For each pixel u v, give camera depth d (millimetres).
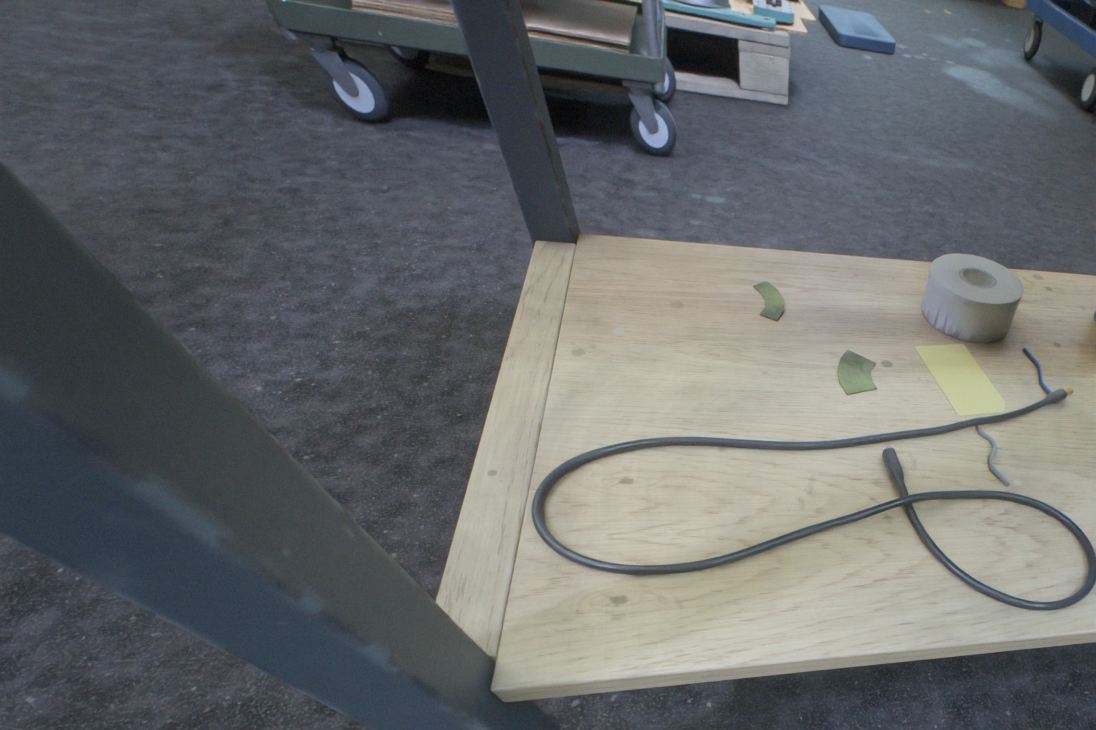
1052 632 339
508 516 322
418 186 990
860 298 529
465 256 891
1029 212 1397
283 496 154
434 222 933
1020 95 2044
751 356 448
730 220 1110
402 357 737
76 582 503
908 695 575
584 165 1144
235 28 1249
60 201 805
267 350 704
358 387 694
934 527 373
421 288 826
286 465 156
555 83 1372
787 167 1310
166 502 123
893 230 1207
